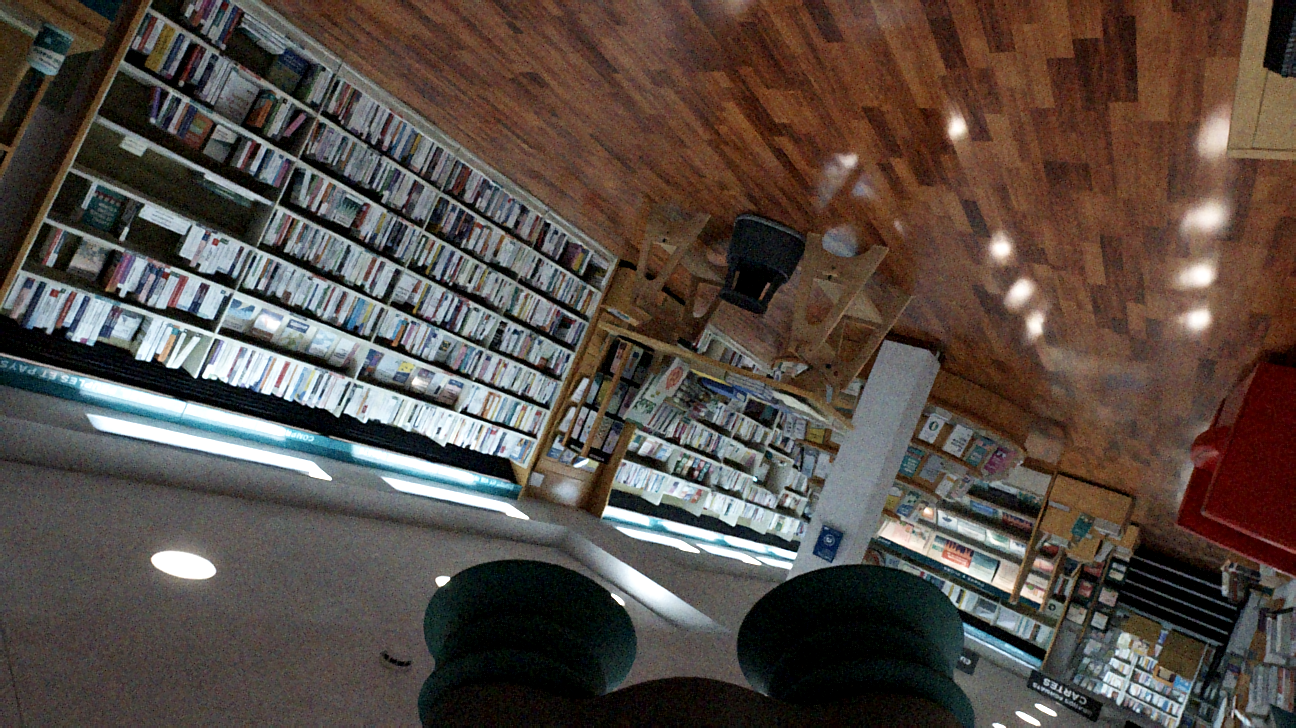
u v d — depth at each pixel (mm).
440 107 4122
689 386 3978
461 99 3832
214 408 4023
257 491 3734
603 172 4021
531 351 5660
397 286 4611
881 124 2329
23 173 3344
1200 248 2253
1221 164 1839
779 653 98
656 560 5871
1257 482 2623
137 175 3651
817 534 4633
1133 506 7392
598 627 99
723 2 2054
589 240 5762
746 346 7809
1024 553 7399
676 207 4081
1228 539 3089
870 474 4547
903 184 2666
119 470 3240
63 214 3477
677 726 78
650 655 3395
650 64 2588
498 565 97
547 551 5352
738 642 102
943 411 5070
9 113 3245
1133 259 2493
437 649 104
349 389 4572
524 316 5493
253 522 3407
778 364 6069
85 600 2186
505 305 5309
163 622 1921
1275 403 2660
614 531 6391
